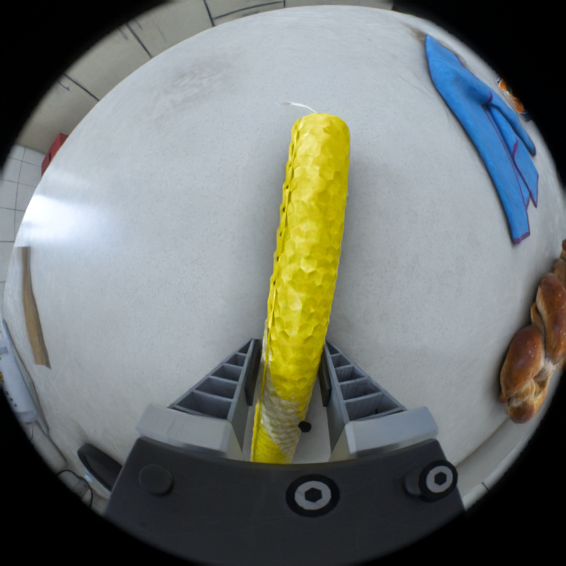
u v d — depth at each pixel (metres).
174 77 0.095
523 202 0.082
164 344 0.108
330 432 0.061
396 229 0.097
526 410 0.053
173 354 0.108
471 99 0.076
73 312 0.112
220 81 0.095
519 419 0.057
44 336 0.120
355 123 0.094
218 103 0.096
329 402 0.069
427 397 0.103
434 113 0.088
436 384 0.102
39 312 0.118
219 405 0.059
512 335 0.096
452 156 0.091
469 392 0.101
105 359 0.113
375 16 0.074
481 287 0.096
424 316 0.100
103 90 0.521
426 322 0.100
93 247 0.107
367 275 0.100
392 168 0.095
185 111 0.097
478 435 0.104
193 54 0.092
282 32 0.087
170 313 0.106
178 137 0.099
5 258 0.276
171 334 0.107
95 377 0.116
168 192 0.102
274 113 0.096
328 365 0.078
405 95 0.089
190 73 0.094
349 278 0.100
